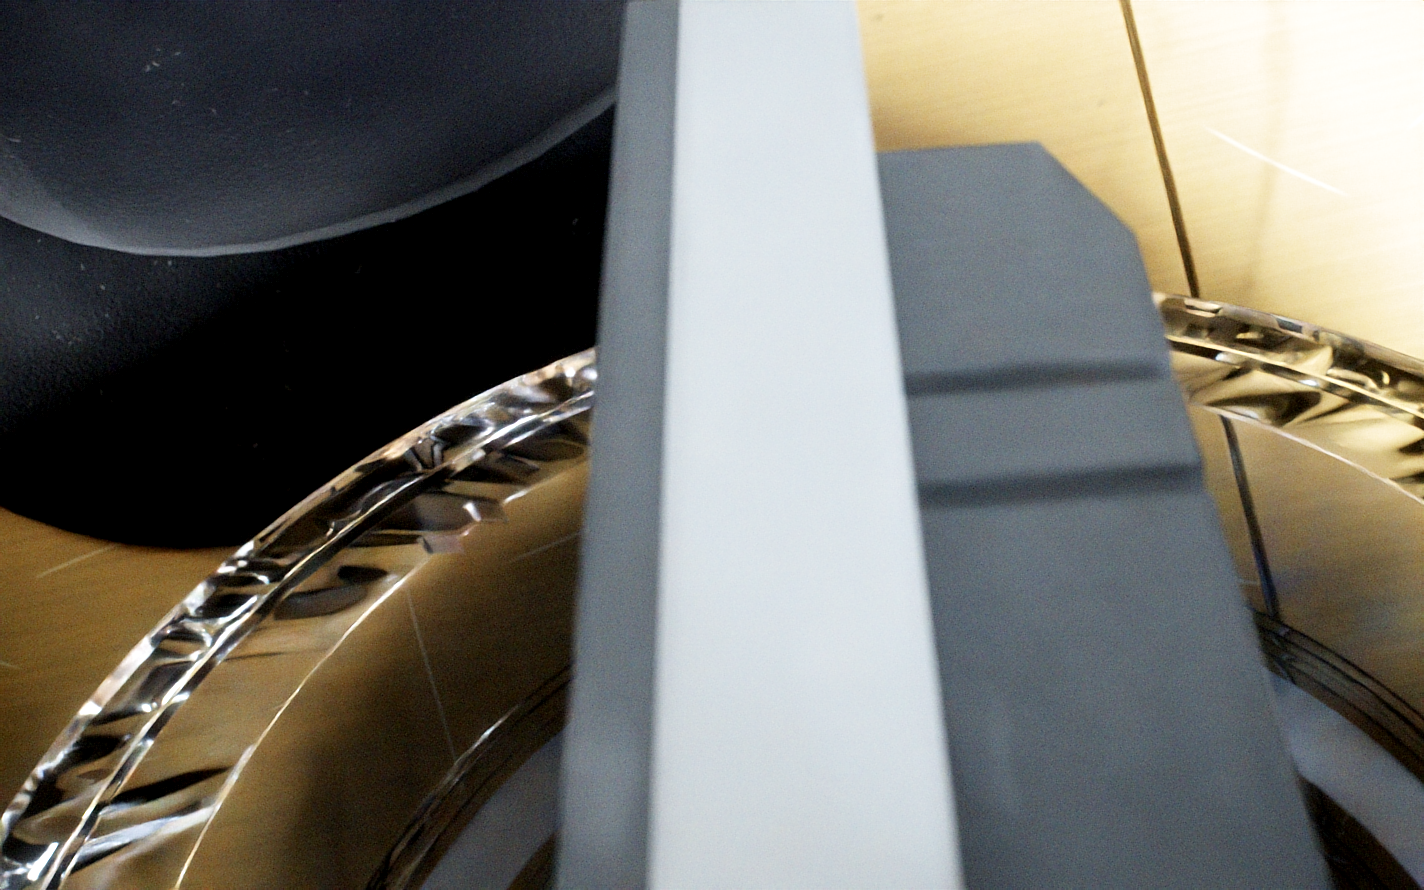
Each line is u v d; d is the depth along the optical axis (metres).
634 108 0.053
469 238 0.318
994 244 0.054
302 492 0.335
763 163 0.050
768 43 0.055
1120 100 0.342
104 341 0.323
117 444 0.332
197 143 0.267
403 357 0.324
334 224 0.307
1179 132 0.341
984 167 0.057
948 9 0.345
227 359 0.322
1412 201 0.337
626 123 0.052
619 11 0.292
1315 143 0.339
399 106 0.275
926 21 0.345
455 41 0.269
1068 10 0.344
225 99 0.258
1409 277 0.336
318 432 0.329
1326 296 0.336
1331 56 0.340
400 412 0.329
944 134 0.343
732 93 0.053
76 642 0.346
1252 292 0.337
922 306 0.052
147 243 0.305
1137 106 0.341
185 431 0.329
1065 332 0.050
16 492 0.342
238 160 0.273
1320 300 0.336
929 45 0.345
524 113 0.298
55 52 0.245
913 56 0.345
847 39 0.055
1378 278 0.336
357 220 0.309
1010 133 0.343
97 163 0.270
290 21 0.249
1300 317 0.336
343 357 0.323
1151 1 0.343
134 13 0.241
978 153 0.057
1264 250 0.338
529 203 0.318
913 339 0.051
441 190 0.309
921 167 0.057
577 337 0.331
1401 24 0.340
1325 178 0.338
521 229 0.319
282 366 0.323
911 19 0.346
